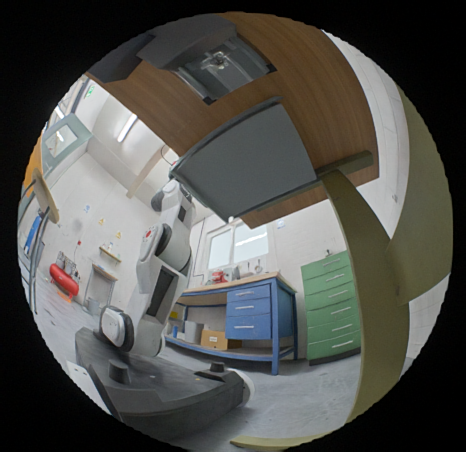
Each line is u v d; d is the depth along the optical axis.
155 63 0.086
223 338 1.249
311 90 0.175
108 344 0.285
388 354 0.051
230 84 0.214
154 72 0.132
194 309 2.417
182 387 0.182
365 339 0.105
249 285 1.265
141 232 3.184
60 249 1.164
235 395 0.244
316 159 0.321
